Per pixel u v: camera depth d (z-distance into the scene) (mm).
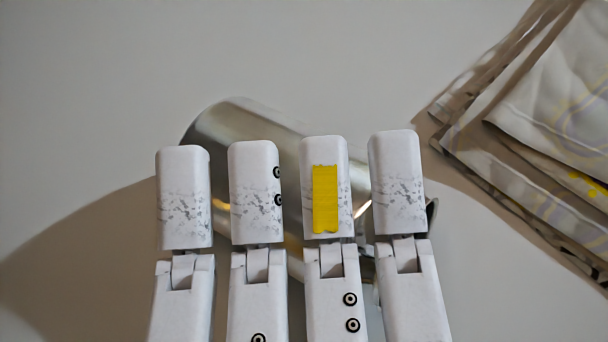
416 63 286
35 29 373
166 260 143
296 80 304
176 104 321
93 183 318
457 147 253
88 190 317
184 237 140
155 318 132
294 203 206
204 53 329
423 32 291
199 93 320
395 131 143
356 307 130
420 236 243
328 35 308
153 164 311
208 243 142
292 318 257
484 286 239
